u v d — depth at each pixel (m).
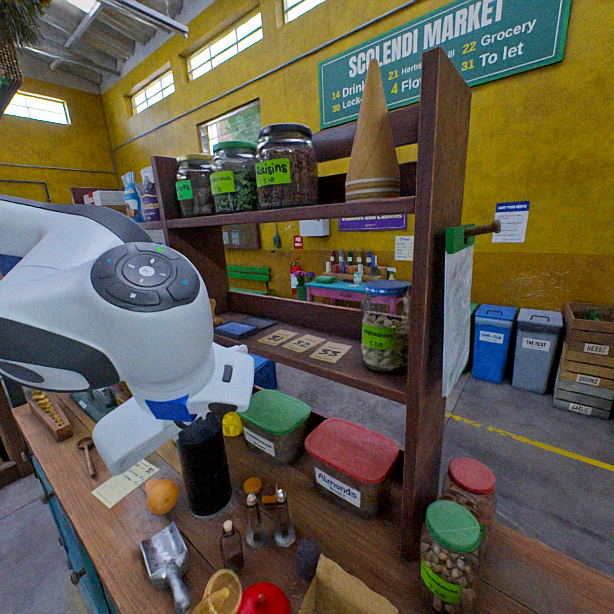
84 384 0.239
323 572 0.401
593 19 2.055
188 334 0.231
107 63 5.774
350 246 3.648
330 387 2.743
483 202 2.701
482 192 2.688
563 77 2.209
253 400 0.888
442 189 0.415
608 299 2.349
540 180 2.426
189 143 5.073
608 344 2.012
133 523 0.665
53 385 0.240
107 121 6.656
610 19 2.010
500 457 1.855
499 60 2.381
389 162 0.468
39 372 0.224
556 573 0.530
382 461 0.638
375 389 0.515
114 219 0.292
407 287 0.514
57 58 5.569
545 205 2.444
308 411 0.818
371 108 0.462
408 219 3.145
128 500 0.723
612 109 2.101
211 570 0.565
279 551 0.591
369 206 0.442
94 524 0.668
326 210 0.489
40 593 1.286
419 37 2.672
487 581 0.524
